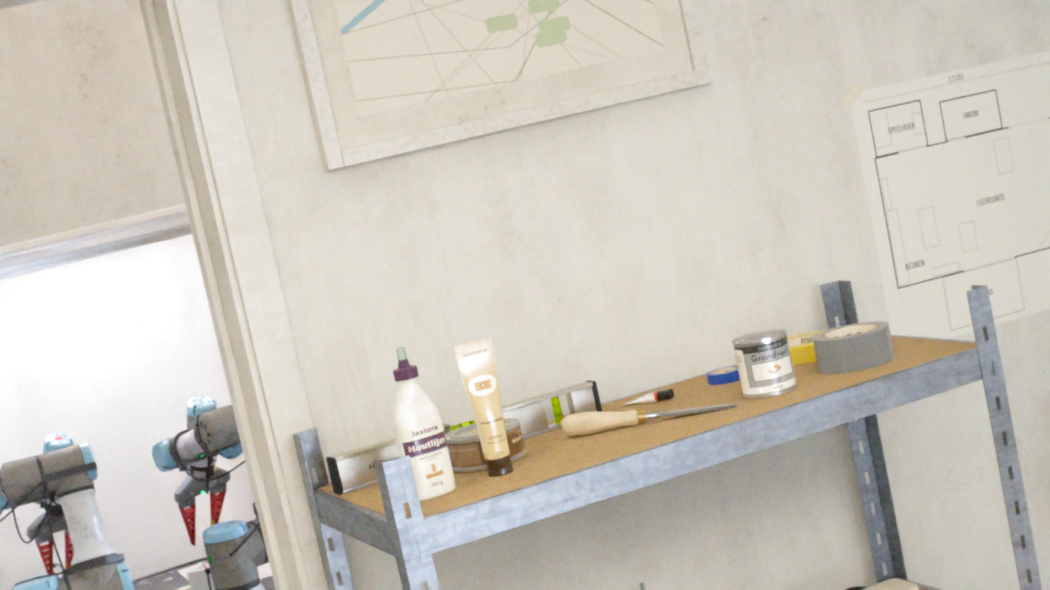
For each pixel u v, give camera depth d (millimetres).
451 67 2781
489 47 2803
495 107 2809
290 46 2702
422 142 2759
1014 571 3200
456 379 2810
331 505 2591
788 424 2544
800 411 2551
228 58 2657
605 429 2632
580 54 2858
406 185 2773
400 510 2337
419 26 2761
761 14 2989
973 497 3164
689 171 2947
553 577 2877
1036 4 3190
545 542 2870
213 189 2665
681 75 2915
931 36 3111
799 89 3018
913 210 3104
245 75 2679
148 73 4986
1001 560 3189
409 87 2757
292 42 2703
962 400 3151
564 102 2842
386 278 2765
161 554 4517
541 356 2860
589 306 2888
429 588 2353
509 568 2849
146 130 4987
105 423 4448
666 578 2949
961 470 3153
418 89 2763
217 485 4114
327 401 2736
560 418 2806
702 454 2496
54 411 4406
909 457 3113
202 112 2645
